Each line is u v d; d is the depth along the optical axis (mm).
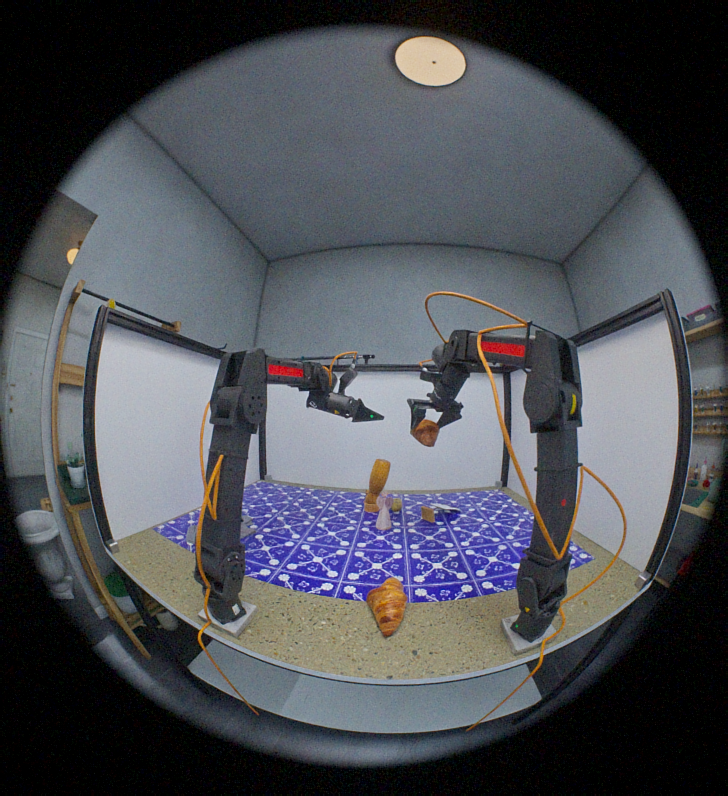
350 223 1742
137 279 791
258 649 175
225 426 304
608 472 343
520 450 866
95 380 280
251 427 343
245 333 2011
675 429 142
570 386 226
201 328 1432
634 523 204
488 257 1872
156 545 346
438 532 607
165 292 1035
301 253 2174
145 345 454
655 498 163
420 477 1039
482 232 1654
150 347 474
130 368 407
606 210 720
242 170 977
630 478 259
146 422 467
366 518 735
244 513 679
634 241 591
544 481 225
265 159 932
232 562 248
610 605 111
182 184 826
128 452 391
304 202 1440
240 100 389
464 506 789
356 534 618
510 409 978
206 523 260
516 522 580
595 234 1019
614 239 808
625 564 175
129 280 735
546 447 232
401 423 1070
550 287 1740
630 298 856
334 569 436
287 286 2177
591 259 1208
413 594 342
